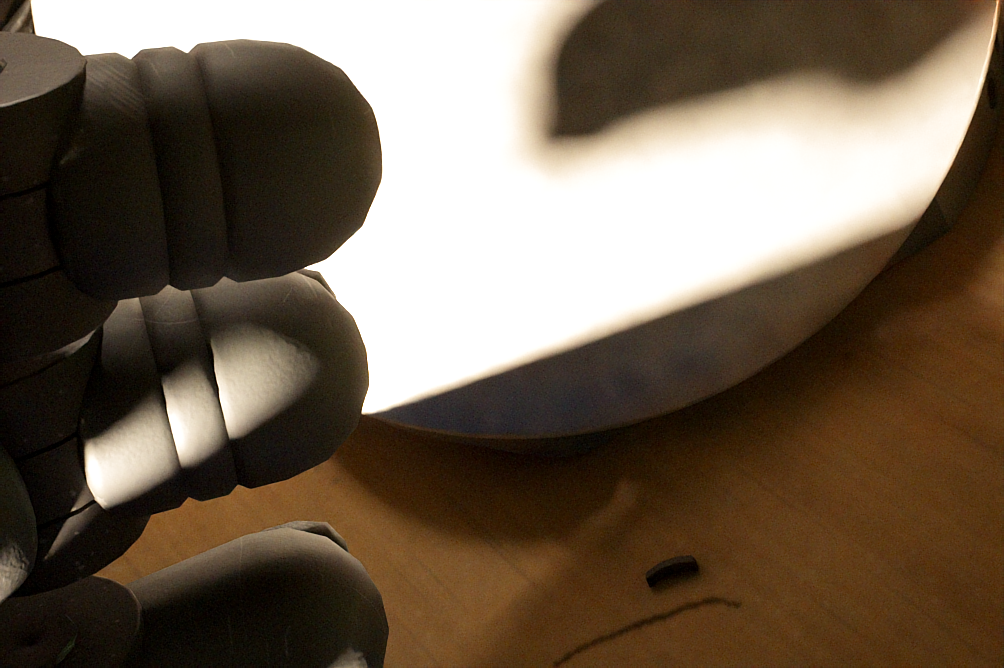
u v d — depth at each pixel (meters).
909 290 0.226
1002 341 0.214
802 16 0.208
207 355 0.120
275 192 0.104
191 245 0.105
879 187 0.216
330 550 0.134
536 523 0.234
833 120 0.212
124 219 0.102
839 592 0.203
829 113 0.212
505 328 0.219
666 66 0.209
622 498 0.229
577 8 0.207
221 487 0.124
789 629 0.203
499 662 0.222
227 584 0.129
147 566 0.269
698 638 0.209
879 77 0.211
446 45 0.208
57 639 0.126
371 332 0.219
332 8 0.206
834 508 0.211
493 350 0.220
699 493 0.223
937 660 0.191
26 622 0.129
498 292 0.217
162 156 0.102
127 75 0.104
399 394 0.222
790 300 0.219
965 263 0.225
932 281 0.225
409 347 0.220
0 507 0.112
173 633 0.126
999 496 0.200
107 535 0.123
